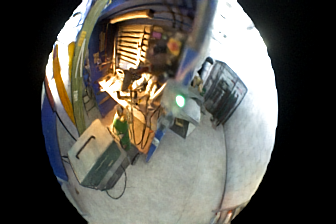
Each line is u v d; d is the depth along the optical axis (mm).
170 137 1838
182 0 131
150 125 798
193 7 152
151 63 477
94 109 1632
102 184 462
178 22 430
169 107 332
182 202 878
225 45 2359
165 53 401
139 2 200
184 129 1318
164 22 560
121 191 817
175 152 1614
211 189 1039
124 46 975
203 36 171
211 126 2534
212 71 3167
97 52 778
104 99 1398
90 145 413
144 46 836
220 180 1181
